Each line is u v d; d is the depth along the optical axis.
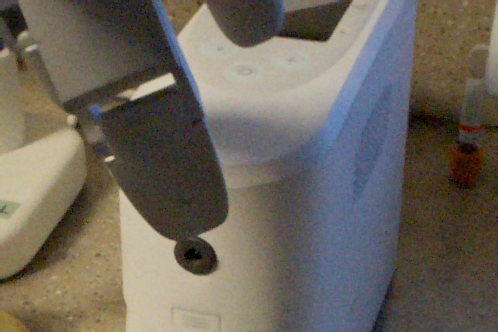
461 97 0.723
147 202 0.280
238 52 0.450
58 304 0.599
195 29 0.466
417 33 0.708
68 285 0.611
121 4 0.247
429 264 0.620
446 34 0.703
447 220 0.653
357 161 0.459
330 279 0.449
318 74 0.435
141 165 0.271
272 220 0.406
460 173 0.678
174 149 0.269
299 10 0.477
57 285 0.611
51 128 0.675
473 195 0.672
